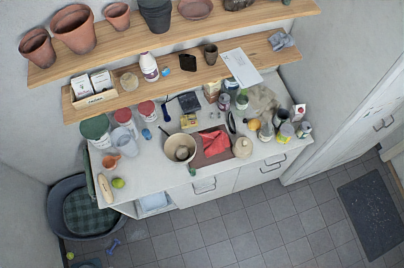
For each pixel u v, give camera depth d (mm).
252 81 1181
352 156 2108
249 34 1304
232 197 2234
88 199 2170
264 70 1625
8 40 864
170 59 1246
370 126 1352
